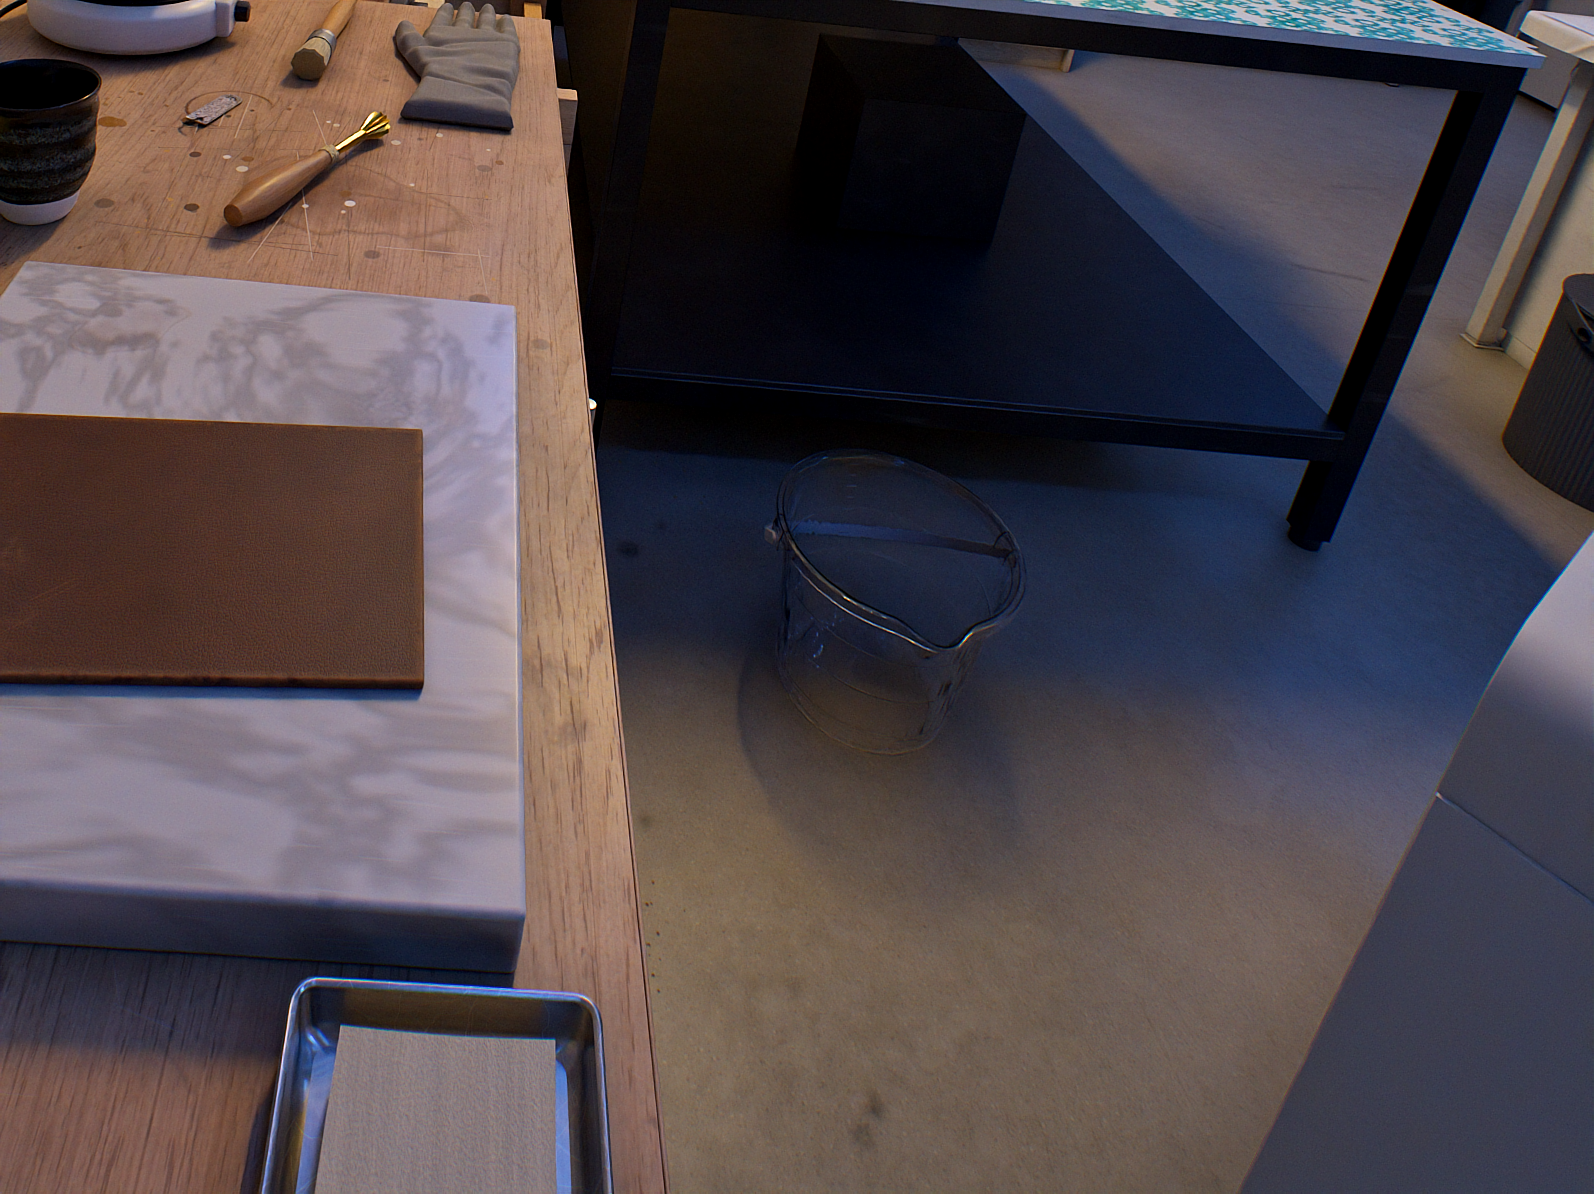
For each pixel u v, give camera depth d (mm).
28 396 609
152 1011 386
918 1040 1222
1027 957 1313
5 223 812
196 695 461
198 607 493
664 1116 1136
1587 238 2504
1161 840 1462
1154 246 2440
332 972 403
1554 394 2214
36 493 541
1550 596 676
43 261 775
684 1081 1165
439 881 406
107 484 552
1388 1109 706
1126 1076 1213
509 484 589
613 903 435
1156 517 2017
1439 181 1778
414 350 682
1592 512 2166
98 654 467
